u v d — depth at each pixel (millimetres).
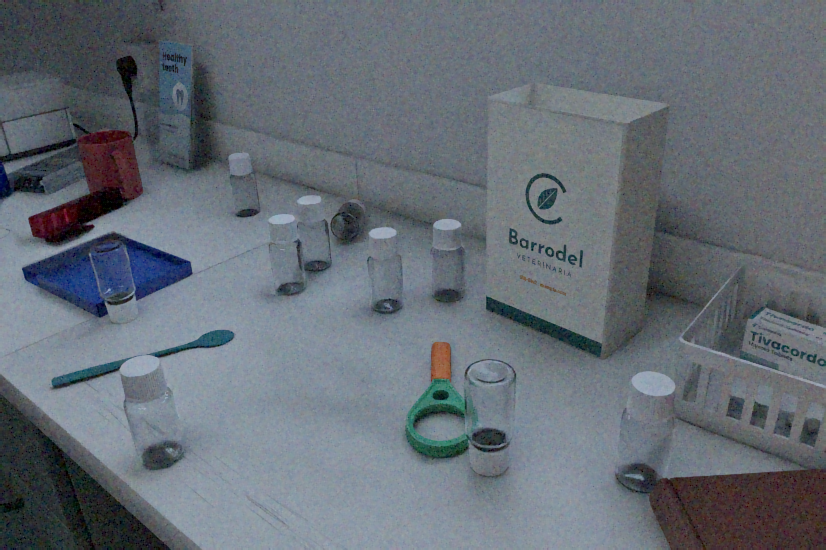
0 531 1245
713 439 589
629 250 662
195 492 557
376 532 515
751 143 696
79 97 1587
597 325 684
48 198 1164
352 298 826
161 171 1265
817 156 662
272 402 656
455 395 635
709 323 643
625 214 634
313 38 1047
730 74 686
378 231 770
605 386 659
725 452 575
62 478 839
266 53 1130
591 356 703
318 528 520
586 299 682
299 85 1106
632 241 661
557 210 670
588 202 642
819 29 623
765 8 645
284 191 1150
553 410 631
